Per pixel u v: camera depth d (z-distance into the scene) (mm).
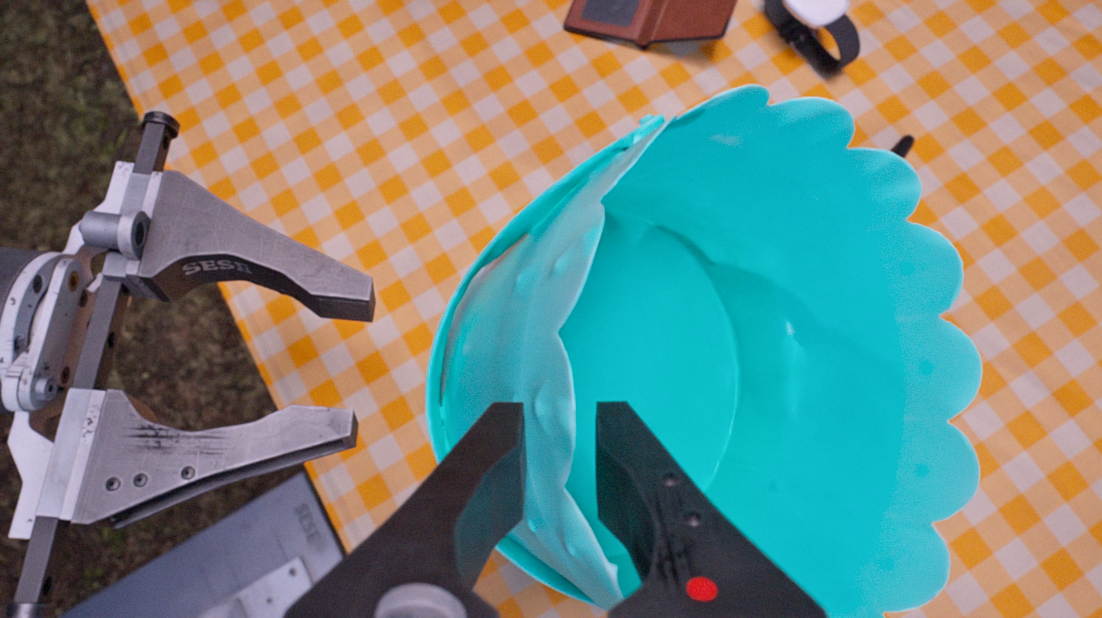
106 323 239
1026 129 482
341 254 502
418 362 475
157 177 252
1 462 1318
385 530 155
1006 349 443
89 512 212
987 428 431
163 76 559
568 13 535
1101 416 426
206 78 555
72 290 230
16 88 1569
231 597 754
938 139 485
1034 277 453
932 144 485
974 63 499
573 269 192
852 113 497
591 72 524
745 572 143
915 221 471
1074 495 416
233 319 1364
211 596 766
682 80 516
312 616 135
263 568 770
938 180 477
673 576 142
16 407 211
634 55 525
